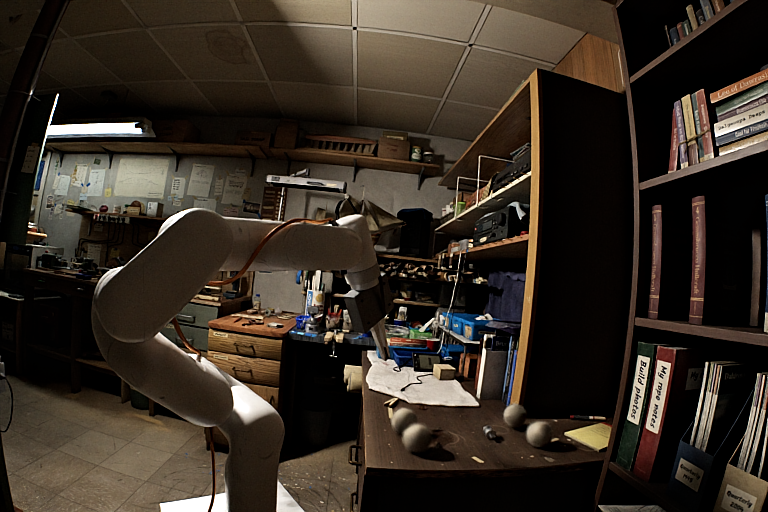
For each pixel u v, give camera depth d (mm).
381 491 662
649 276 659
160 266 338
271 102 2429
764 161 380
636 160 677
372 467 654
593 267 1021
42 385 1855
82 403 1820
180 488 1313
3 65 1570
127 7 1290
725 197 576
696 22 563
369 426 865
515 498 676
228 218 483
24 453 1116
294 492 1485
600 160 1046
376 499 687
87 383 2141
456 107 2262
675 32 635
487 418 974
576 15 976
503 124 1496
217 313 1999
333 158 2565
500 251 1522
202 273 376
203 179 2659
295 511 635
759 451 329
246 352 1745
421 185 2756
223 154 2620
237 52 1778
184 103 2450
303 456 1860
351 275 682
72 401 1798
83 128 2081
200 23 1489
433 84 2005
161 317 340
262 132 2458
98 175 2604
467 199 1959
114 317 301
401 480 666
